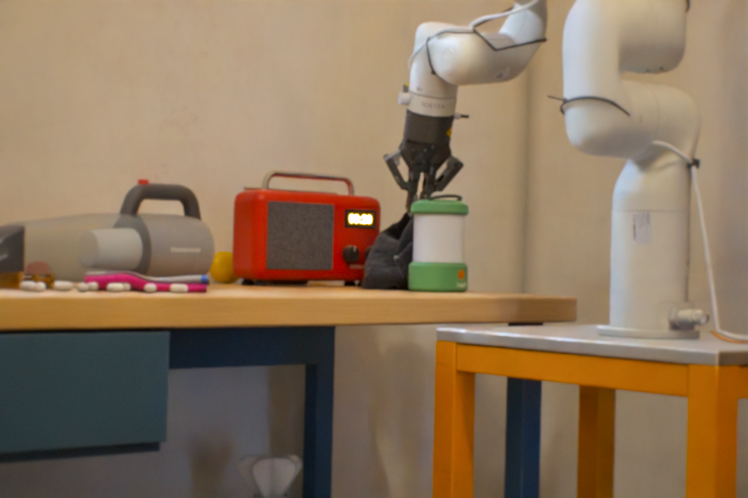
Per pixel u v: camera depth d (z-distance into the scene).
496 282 2.773
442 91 2.051
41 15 2.160
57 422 1.497
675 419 2.499
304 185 2.477
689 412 1.448
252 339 2.316
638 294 1.651
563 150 2.740
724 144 2.427
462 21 2.710
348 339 2.542
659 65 1.676
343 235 2.251
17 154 2.137
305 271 2.205
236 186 2.387
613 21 1.611
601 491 1.915
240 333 2.301
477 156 2.738
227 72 2.374
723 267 2.422
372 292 1.960
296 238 2.189
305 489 2.420
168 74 2.302
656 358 1.484
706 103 2.461
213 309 1.617
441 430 1.753
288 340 2.361
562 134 2.744
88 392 1.519
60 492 2.187
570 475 2.704
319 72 2.495
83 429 1.516
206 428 2.354
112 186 2.239
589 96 1.613
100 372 1.528
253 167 2.409
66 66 2.187
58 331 1.782
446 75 1.990
